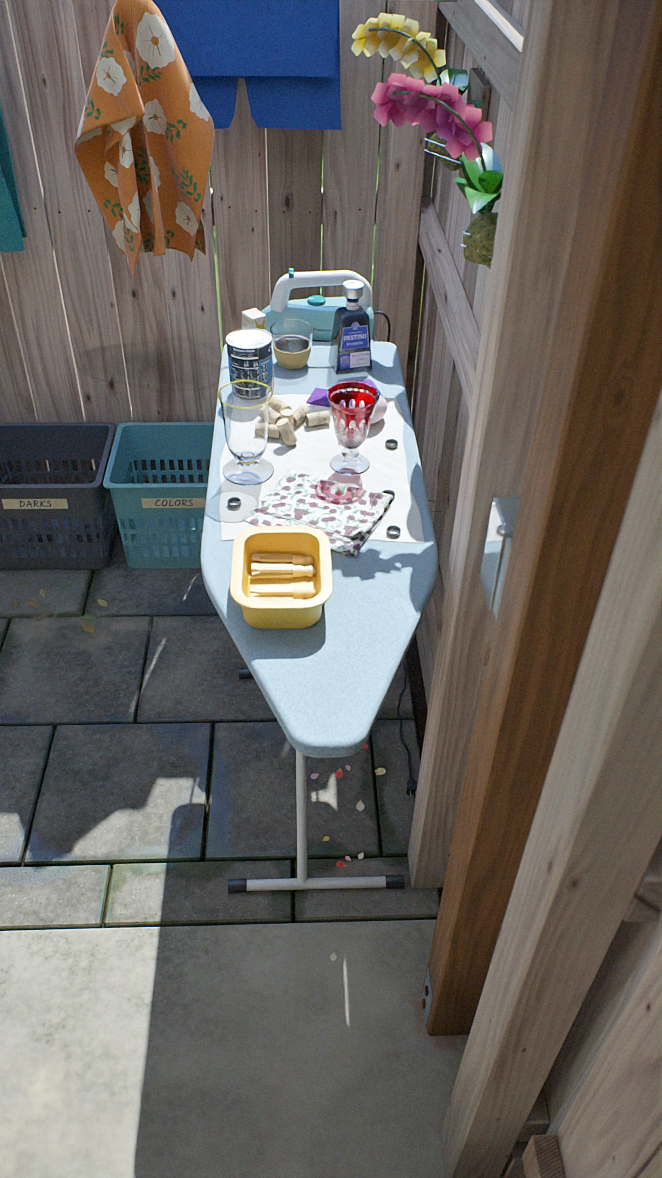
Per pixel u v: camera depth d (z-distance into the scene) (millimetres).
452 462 2096
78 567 2705
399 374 1850
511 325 1079
